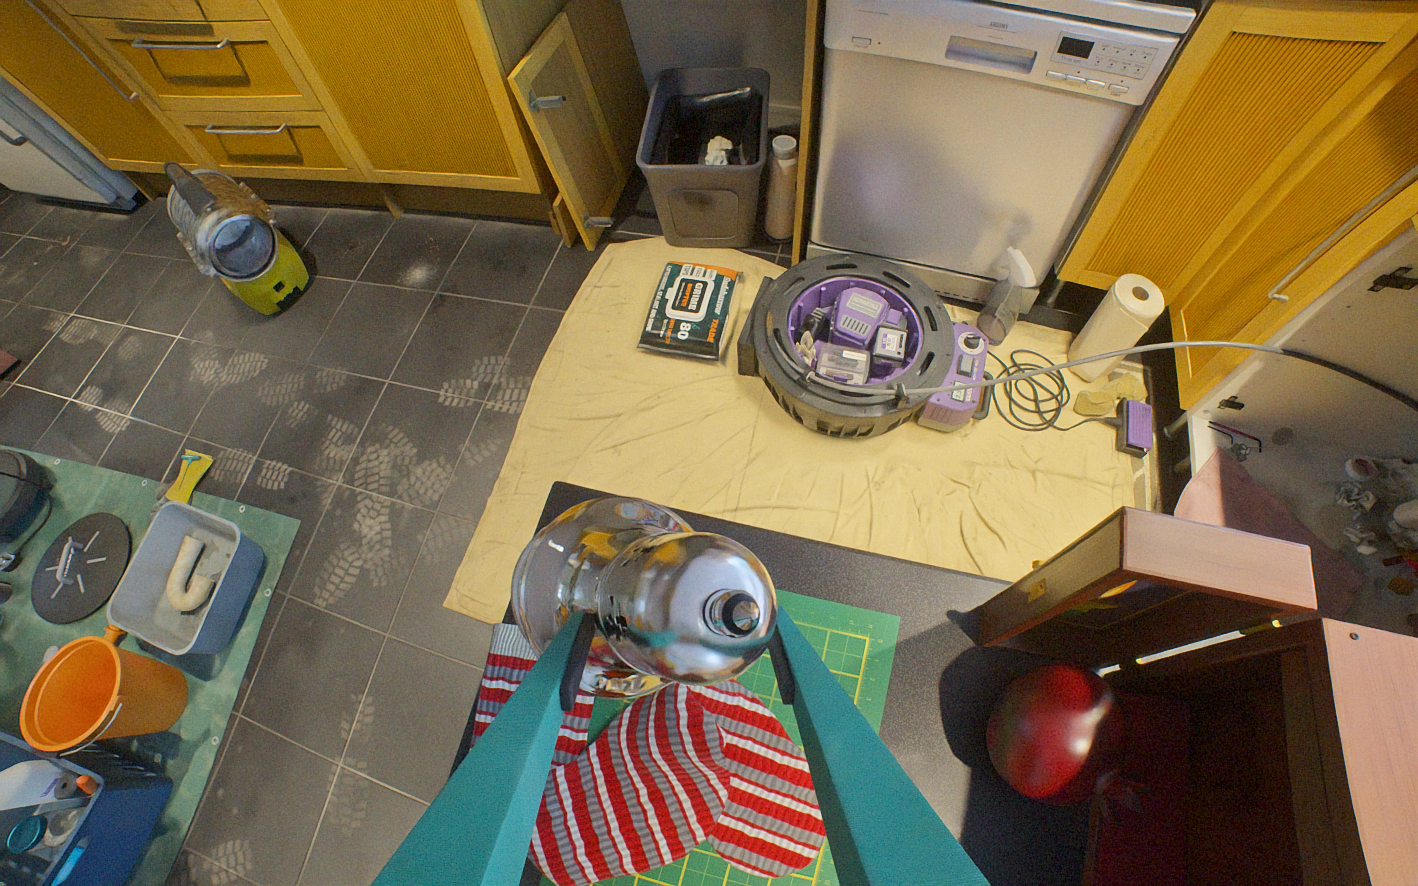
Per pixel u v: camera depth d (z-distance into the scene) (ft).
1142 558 0.755
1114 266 4.366
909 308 4.677
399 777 3.946
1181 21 2.747
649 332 5.090
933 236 4.699
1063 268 4.540
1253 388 3.585
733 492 4.668
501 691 1.309
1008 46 3.161
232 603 4.385
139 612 4.391
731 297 5.235
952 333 4.545
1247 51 2.795
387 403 5.262
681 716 1.159
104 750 3.971
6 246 6.898
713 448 4.842
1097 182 3.958
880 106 3.821
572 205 5.318
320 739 4.072
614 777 1.212
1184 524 0.768
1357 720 0.643
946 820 1.151
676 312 5.083
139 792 3.672
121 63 4.880
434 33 4.060
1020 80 3.347
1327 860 0.625
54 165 6.202
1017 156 3.827
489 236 6.025
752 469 4.734
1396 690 0.653
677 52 5.858
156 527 4.485
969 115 3.676
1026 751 1.010
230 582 4.328
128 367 5.764
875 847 0.207
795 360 4.494
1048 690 1.036
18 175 6.616
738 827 1.159
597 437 4.929
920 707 1.254
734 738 1.235
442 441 5.058
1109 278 4.465
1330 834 0.628
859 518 4.513
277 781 3.945
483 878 0.194
